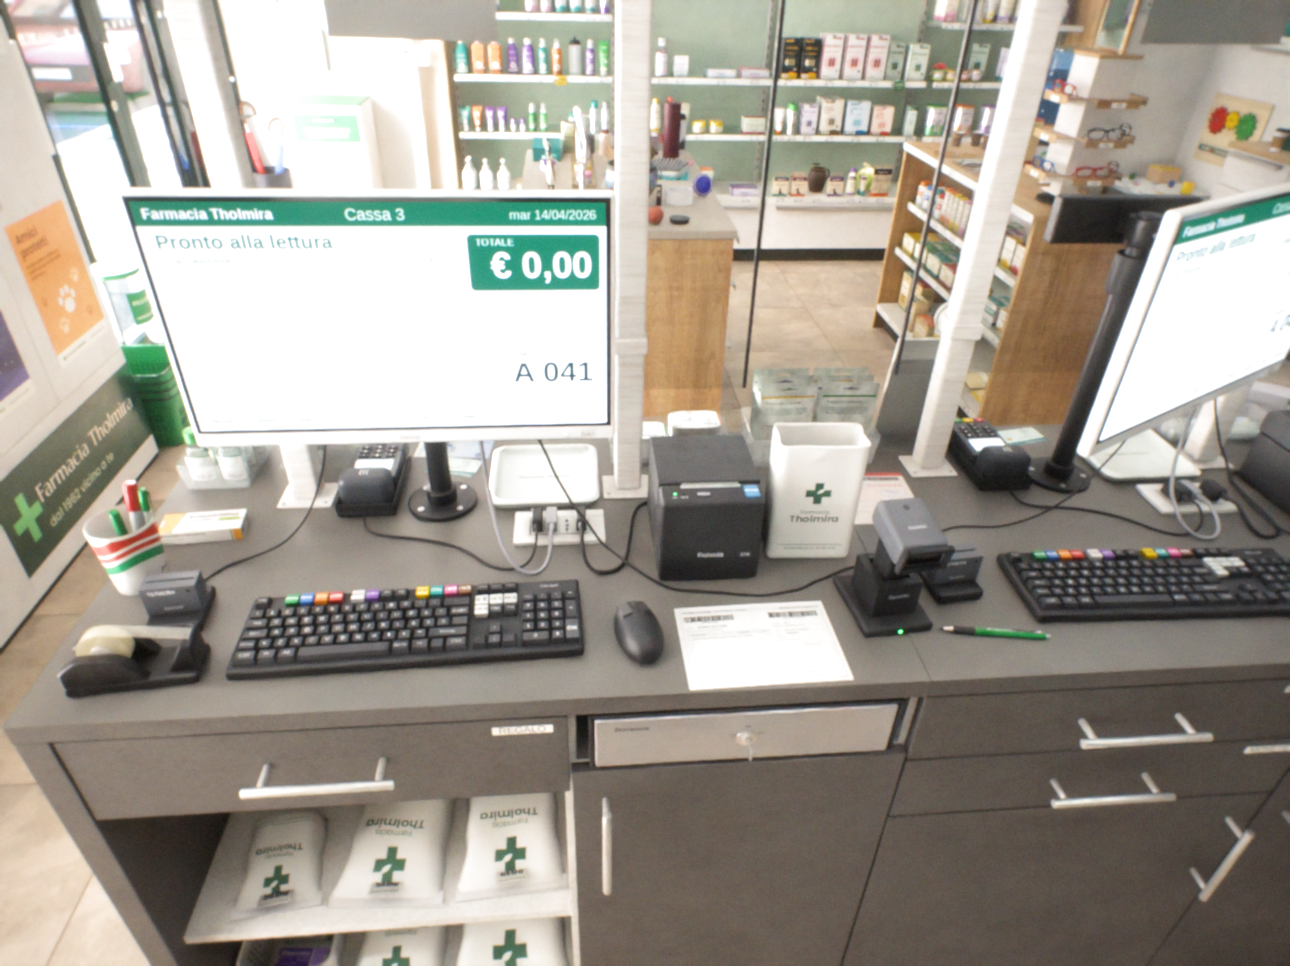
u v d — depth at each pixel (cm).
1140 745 114.4
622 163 107.1
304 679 100.1
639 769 107.5
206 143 101.4
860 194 511.2
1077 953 147.7
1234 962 155.5
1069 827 124.4
